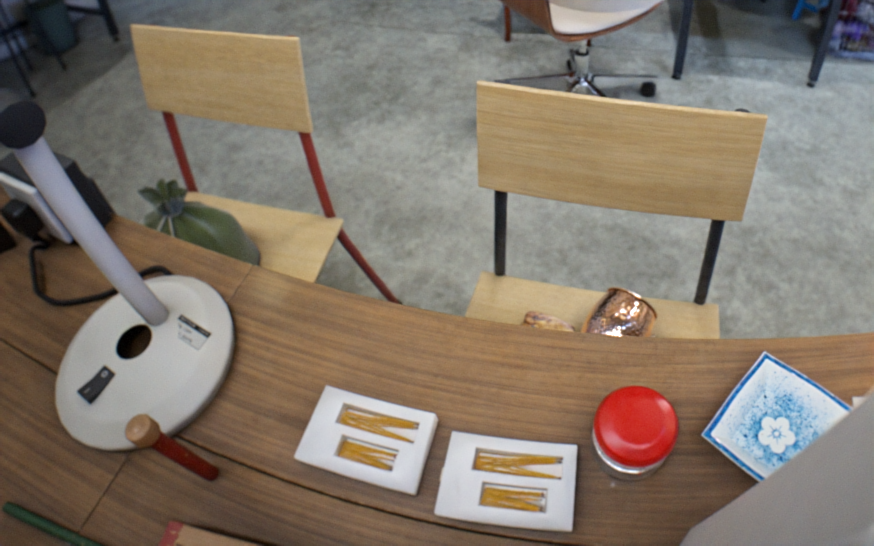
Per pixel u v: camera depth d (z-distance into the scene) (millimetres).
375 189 1398
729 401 306
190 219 561
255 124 708
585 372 353
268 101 698
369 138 1610
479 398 324
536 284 715
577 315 667
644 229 1342
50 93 1525
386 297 985
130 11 2283
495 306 671
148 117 1520
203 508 203
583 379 347
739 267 1216
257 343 331
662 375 352
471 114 1790
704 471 276
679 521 242
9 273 307
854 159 1621
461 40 2291
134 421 181
